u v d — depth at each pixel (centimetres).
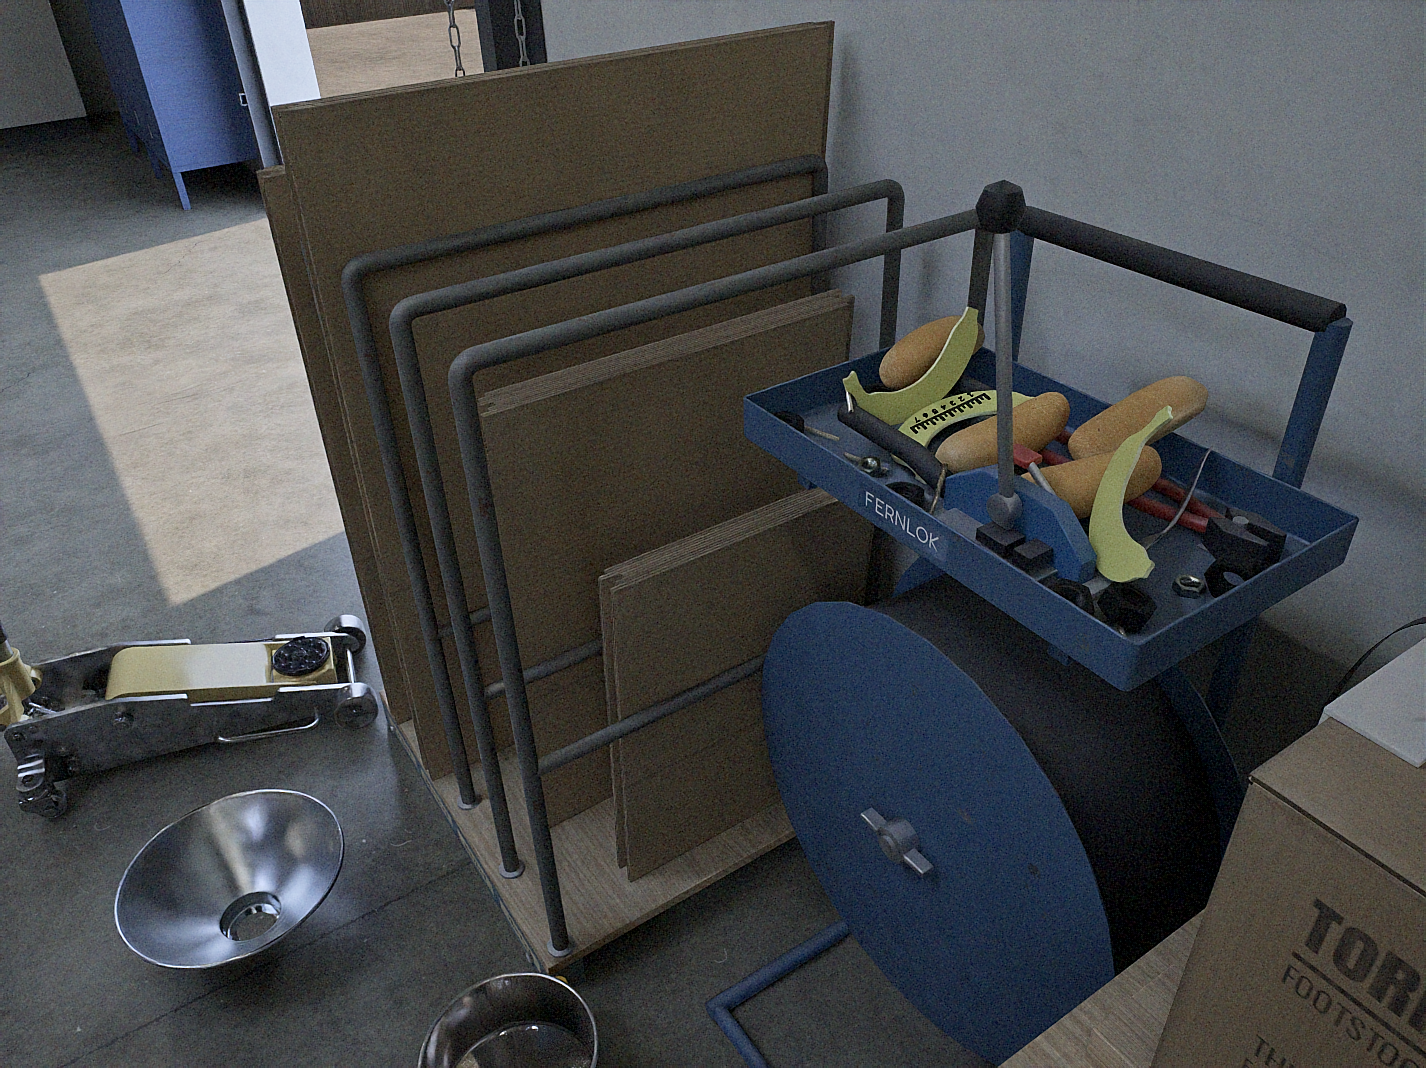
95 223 441.3
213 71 434.9
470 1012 128.6
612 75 126.0
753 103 138.7
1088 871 93.0
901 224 139.3
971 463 97.0
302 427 286.4
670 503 139.8
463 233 124.2
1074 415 106.4
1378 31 90.1
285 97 428.2
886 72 139.1
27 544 243.9
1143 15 107.1
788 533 131.7
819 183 148.9
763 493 149.1
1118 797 99.6
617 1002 145.3
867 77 142.3
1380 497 103.2
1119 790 99.8
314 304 136.2
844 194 132.3
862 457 104.1
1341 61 93.3
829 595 143.3
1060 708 101.7
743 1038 138.1
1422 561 101.9
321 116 110.5
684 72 131.0
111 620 219.4
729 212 145.5
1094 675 104.6
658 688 133.4
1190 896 105.5
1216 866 106.4
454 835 170.1
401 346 109.2
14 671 173.8
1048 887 98.6
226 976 150.6
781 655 127.4
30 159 531.5
